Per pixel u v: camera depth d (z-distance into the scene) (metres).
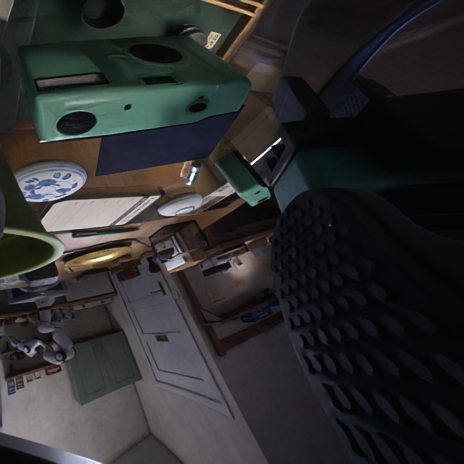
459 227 0.085
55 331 2.293
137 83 0.120
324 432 1.594
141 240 0.622
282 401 1.627
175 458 2.172
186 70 0.130
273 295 2.008
